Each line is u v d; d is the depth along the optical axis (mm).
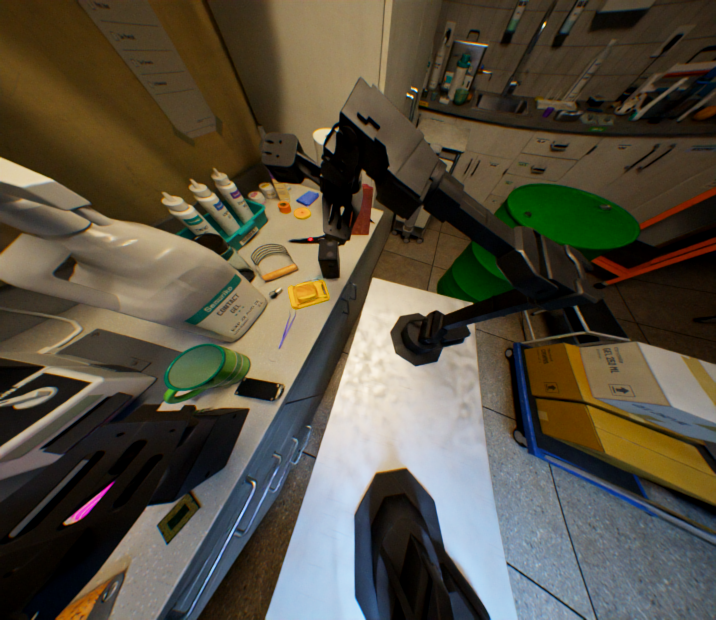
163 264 290
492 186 1956
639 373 871
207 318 363
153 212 548
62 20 420
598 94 1755
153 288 298
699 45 1594
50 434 326
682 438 944
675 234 1966
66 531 138
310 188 849
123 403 359
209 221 614
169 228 571
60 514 136
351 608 368
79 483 137
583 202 1026
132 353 437
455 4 1627
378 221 782
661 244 2235
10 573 126
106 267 275
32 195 169
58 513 135
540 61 1693
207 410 387
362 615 366
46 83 413
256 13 531
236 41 583
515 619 388
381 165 183
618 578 1009
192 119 571
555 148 1644
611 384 924
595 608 960
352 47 502
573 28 1591
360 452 460
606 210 974
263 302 503
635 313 1813
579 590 971
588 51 1637
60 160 433
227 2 541
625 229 918
